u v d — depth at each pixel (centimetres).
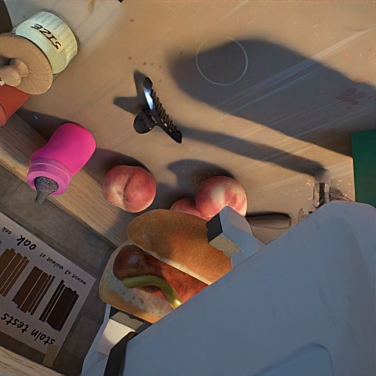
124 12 41.0
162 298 16.8
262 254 11.3
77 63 48.6
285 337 9.0
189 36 41.0
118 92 50.5
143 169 59.8
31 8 44.1
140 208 59.0
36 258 58.1
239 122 48.5
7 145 57.8
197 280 16.8
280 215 60.4
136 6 40.0
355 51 37.0
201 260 16.2
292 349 8.6
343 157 48.0
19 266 55.7
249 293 10.7
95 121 56.4
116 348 14.5
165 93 48.2
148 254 16.5
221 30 39.4
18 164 58.3
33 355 53.7
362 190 37.6
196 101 47.8
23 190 59.9
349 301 8.1
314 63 39.2
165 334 12.7
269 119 46.7
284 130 47.3
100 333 18.2
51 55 44.3
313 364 8.3
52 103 56.1
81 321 61.1
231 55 41.3
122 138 57.7
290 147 49.3
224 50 41.1
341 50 37.4
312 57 38.8
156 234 15.9
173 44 42.3
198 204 54.2
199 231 16.9
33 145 61.3
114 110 53.4
